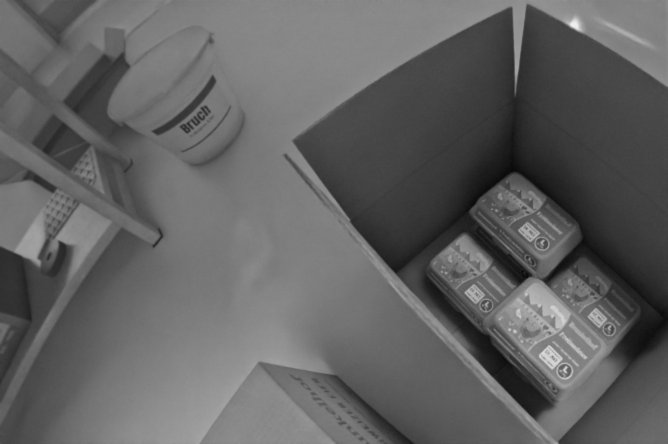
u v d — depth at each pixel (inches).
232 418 13.10
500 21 13.92
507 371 22.26
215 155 28.44
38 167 12.99
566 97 16.16
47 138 27.70
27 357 17.20
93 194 18.10
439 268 21.57
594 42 12.66
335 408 16.46
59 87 27.18
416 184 18.50
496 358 22.70
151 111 19.77
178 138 23.87
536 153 21.69
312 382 17.30
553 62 15.08
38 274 19.54
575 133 17.54
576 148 18.36
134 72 20.79
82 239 20.46
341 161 13.66
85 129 22.28
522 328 17.58
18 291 17.78
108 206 19.83
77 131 21.56
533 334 17.48
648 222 17.99
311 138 11.83
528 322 17.67
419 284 24.17
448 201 22.57
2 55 11.41
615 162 16.81
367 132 13.60
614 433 14.24
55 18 47.20
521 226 19.34
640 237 19.48
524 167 24.06
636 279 22.88
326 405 15.87
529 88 17.61
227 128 27.68
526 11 13.83
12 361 16.69
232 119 27.91
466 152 19.71
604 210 20.48
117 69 28.13
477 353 22.82
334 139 12.64
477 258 21.74
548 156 20.95
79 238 20.52
